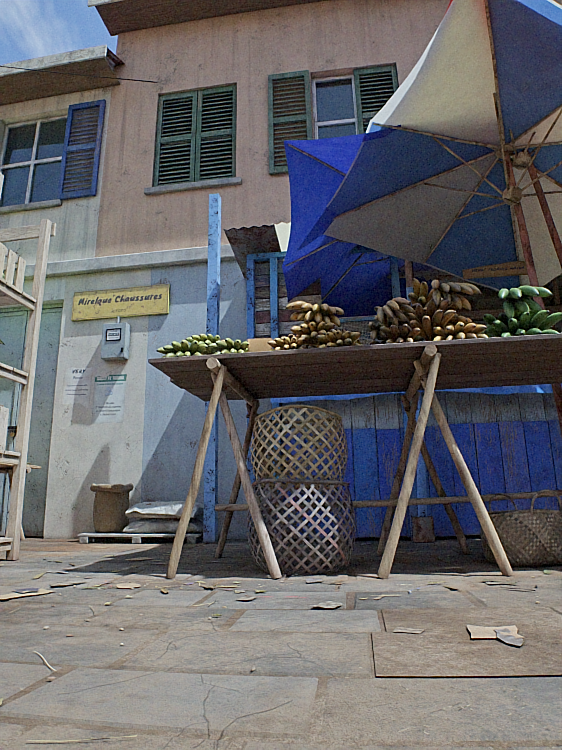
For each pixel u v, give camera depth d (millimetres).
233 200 5056
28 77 5492
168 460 4497
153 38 5774
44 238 3165
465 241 3874
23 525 4669
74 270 5048
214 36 5642
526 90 2791
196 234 5021
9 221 5415
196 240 5004
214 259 4420
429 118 2968
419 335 2266
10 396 5020
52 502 4558
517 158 3248
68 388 4810
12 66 5369
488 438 3782
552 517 2084
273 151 5080
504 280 4147
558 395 2857
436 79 2683
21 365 5082
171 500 4404
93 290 5008
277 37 5504
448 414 3896
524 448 3726
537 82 2719
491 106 2959
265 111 5271
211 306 4313
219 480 4387
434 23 5252
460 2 2282
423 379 2153
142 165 5330
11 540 2684
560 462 3663
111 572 2193
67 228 5273
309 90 5204
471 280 4123
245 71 5446
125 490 4117
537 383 2811
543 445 3710
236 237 4206
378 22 5359
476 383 2776
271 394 2943
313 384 2717
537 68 2621
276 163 5070
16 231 3275
